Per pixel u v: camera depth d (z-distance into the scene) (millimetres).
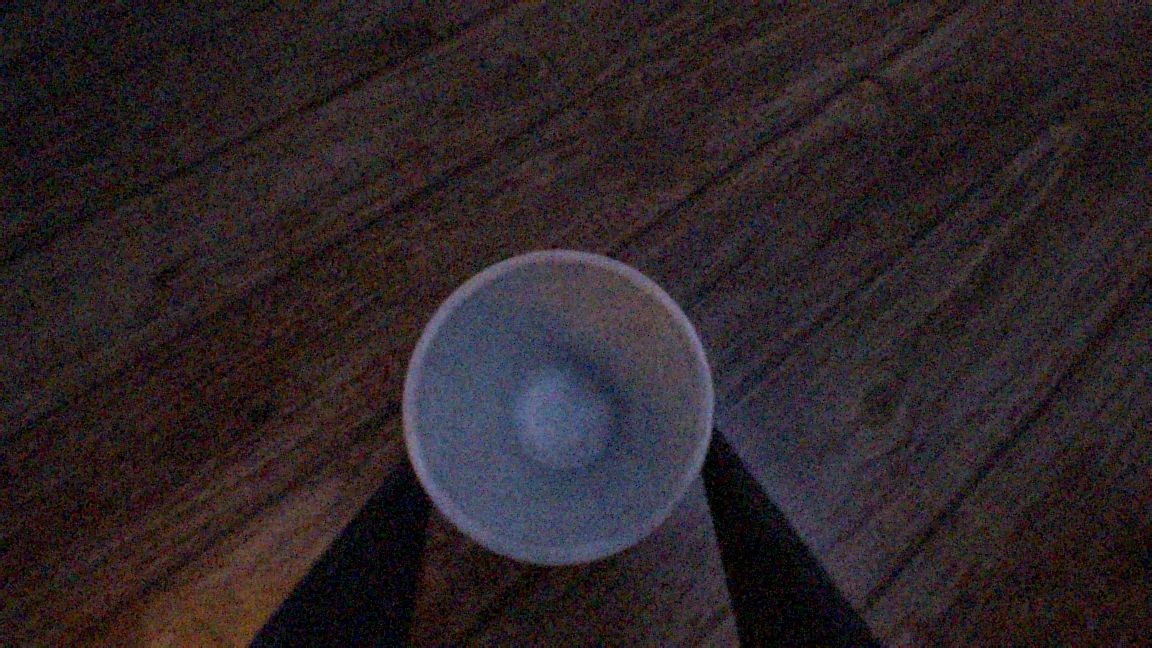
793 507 181
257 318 202
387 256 215
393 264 213
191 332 199
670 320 113
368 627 78
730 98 254
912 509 181
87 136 235
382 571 84
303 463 182
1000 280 218
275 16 268
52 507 174
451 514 94
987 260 222
